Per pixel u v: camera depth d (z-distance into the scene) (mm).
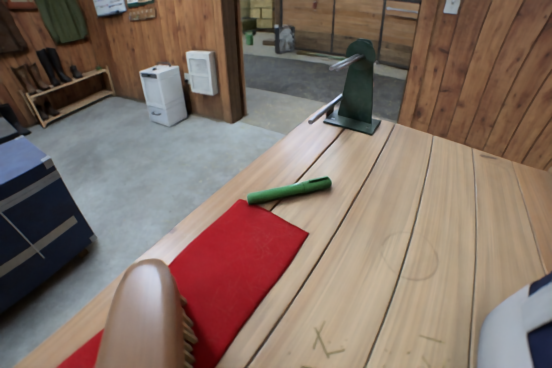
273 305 253
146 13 2309
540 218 328
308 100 3023
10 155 1034
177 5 2086
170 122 2518
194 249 308
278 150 480
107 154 2191
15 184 895
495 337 179
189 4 2016
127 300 184
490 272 264
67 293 1121
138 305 181
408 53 4222
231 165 1997
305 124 562
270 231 330
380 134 529
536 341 140
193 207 1643
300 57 4899
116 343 156
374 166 440
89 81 3412
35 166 948
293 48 5331
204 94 2545
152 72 2229
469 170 429
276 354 214
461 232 316
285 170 432
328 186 386
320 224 339
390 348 211
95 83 3509
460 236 311
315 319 240
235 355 213
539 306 145
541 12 967
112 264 1283
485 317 223
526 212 340
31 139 2573
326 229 332
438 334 216
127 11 2466
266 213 355
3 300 959
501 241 298
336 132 534
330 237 322
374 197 377
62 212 1118
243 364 206
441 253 292
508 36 1067
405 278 270
